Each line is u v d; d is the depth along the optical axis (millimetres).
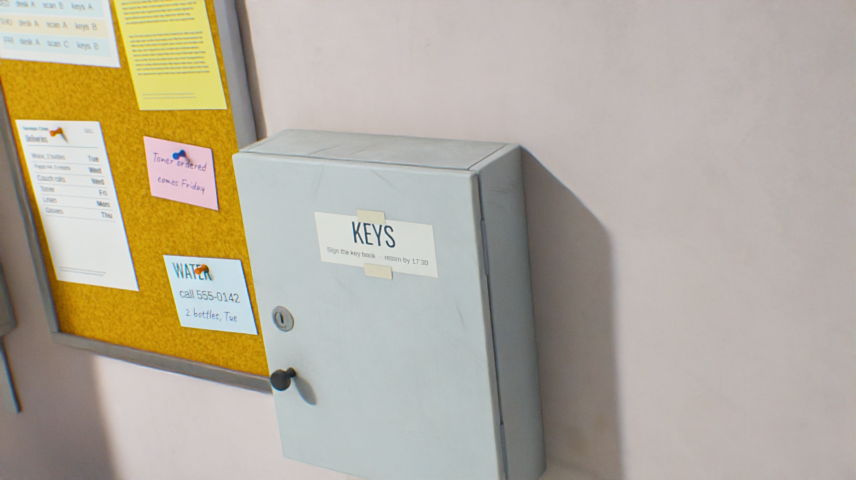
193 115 1214
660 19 912
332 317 1100
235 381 1324
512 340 1048
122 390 1480
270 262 1119
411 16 1038
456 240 987
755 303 956
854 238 891
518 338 1058
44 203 1405
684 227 966
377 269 1046
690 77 916
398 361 1074
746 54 885
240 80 1159
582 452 1110
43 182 1391
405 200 1001
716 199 941
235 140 1194
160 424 1462
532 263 1063
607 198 996
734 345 980
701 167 938
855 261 897
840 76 853
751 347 972
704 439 1030
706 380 1007
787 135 890
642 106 947
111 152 1306
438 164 990
